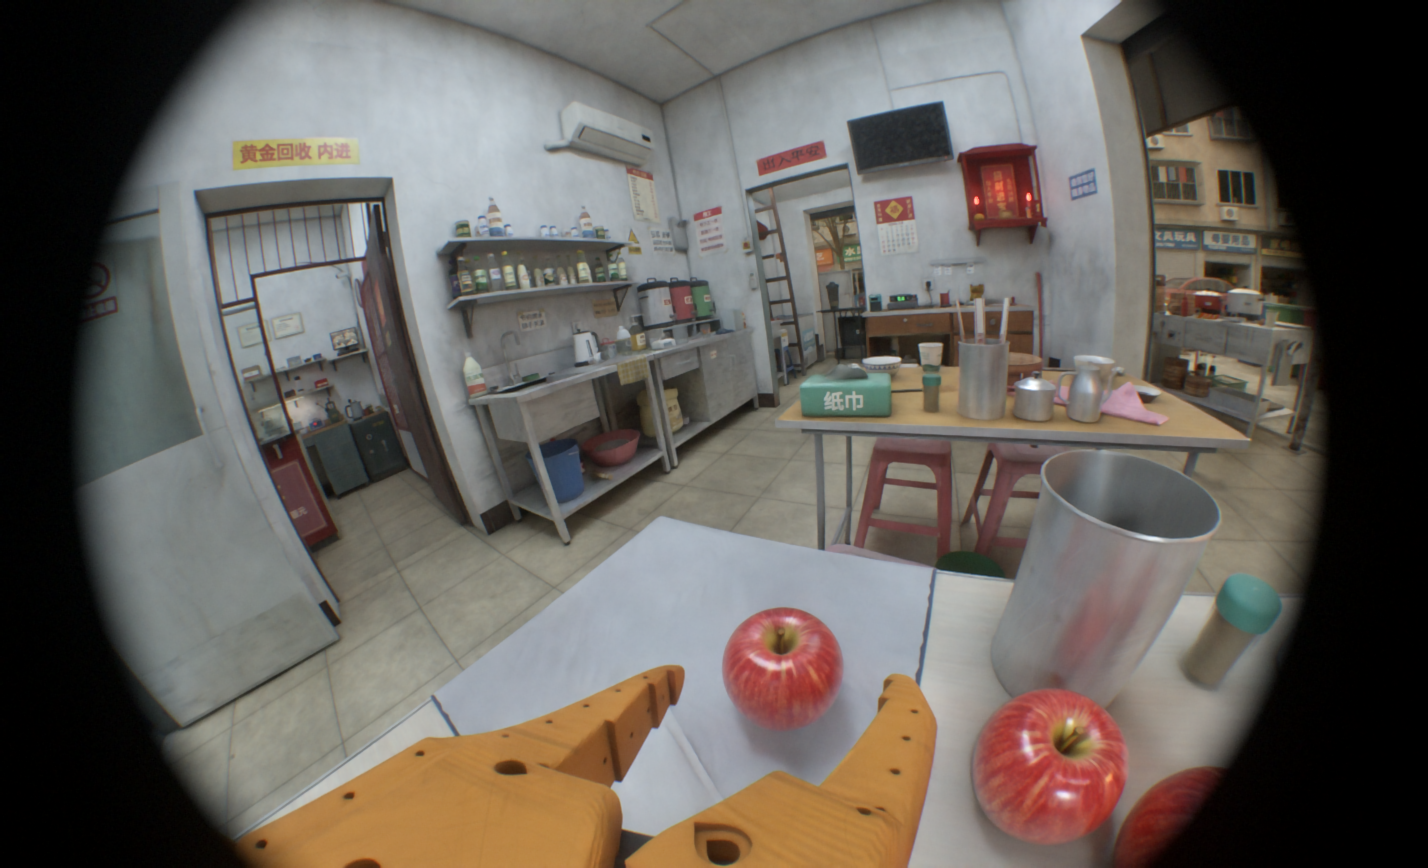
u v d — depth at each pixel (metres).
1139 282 1.196
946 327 1.972
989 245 1.981
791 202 4.803
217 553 0.693
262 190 0.813
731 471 2.255
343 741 0.636
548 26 1.547
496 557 1.664
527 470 2.114
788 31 1.913
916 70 1.726
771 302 4.419
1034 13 0.977
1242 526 0.596
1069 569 0.126
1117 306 1.286
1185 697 0.090
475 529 1.980
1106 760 0.067
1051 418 0.529
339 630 1.118
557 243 2.031
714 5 1.612
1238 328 0.926
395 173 1.267
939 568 0.915
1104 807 0.056
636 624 0.302
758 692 0.166
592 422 2.544
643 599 0.333
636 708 0.070
